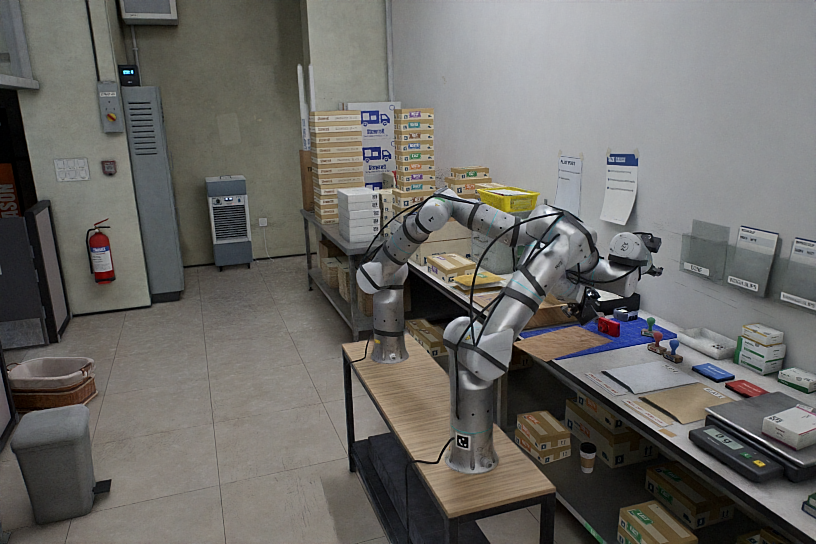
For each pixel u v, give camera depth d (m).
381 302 2.448
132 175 5.061
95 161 4.872
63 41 4.606
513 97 3.530
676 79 2.362
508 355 1.623
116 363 4.147
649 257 2.010
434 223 2.145
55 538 2.469
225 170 6.458
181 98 6.150
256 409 3.471
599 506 2.232
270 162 6.593
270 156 6.577
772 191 2.026
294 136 6.611
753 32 2.026
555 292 2.091
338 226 4.669
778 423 1.522
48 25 4.550
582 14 2.855
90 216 4.956
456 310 4.406
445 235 3.488
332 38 5.252
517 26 3.402
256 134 6.475
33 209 4.364
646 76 2.511
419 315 4.324
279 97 6.462
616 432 2.454
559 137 3.142
